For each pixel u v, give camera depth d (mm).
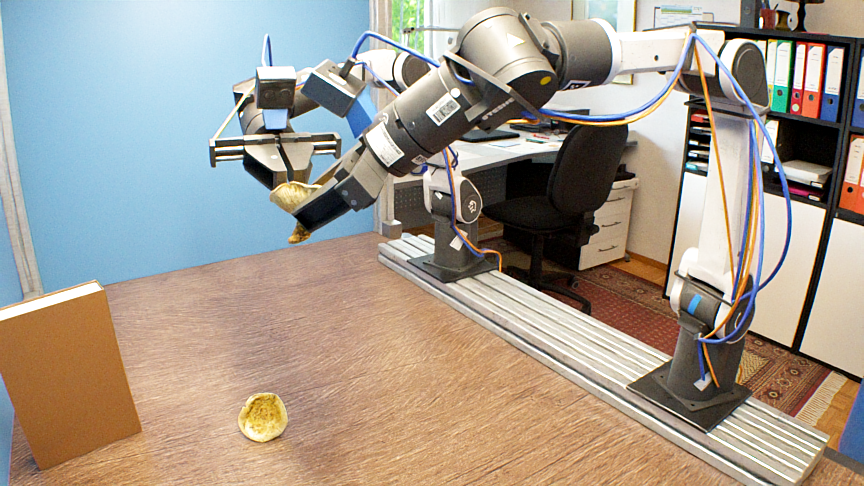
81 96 943
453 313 977
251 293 1052
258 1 1083
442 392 750
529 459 615
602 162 2269
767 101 481
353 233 1382
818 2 1992
